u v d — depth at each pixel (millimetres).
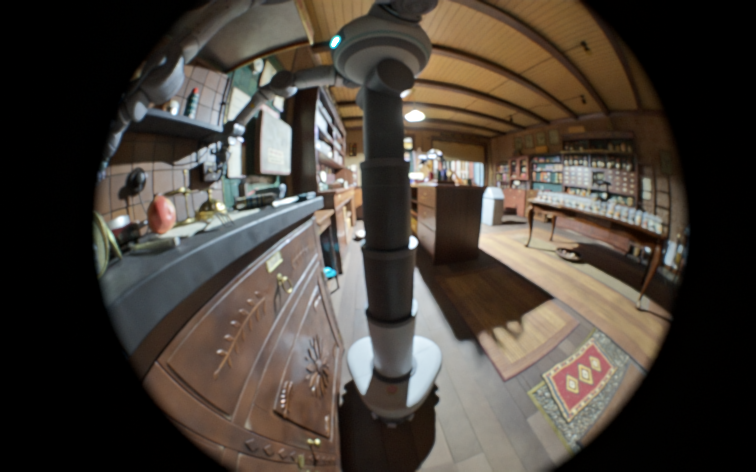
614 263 969
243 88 538
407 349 431
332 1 558
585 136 1760
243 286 195
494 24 725
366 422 387
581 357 346
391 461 182
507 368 563
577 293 891
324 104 1774
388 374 454
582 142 1996
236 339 141
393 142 315
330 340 604
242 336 155
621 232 584
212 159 460
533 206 1936
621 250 1100
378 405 352
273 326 254
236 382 95
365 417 415
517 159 4282
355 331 996
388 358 423
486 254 2076
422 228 2237
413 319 411
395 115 304
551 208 1615
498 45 1075
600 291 736
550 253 1789
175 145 224
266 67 656
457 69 1905
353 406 470
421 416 414
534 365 505
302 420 178
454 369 660
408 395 389
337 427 304
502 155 5250
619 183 1151
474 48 1292
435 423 365
